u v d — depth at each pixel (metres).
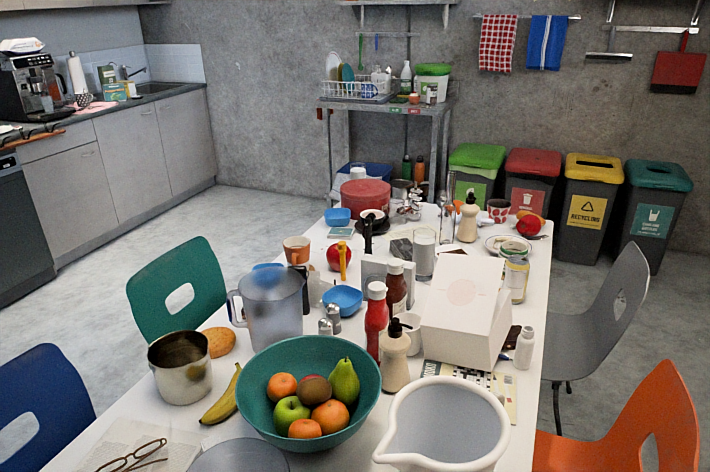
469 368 1.085
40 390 1.096
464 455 0.827
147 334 1.396
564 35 2.732
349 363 0.925
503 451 0.662
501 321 1.087
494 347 1.050
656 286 2.704
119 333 2.399
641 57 2.698
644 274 1.366
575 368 1.484
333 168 3.802
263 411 0.944
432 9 3.017
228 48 3.691
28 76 2.698
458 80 3.148
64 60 3.330
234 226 3.520
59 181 2.846
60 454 0.891
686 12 2.524
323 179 3.882
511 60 2.921
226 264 3.017
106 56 3.647
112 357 2.235
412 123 3.396
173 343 1.059
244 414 0.837
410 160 3.436
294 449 0.822
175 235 3.402
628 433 1.087
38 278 2.772
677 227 3.017
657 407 1.010
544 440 1.256
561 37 2.746
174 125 3.673
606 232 3.206
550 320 1.729
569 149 3.069
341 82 3.011
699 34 2.543
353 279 1.447
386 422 0.957
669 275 2.807
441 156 3.421
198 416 0.976
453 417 0.816
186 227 3.519
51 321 2.494
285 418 0.889
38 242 2.711
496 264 1.078
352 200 1.791
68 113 2.852
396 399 0.752
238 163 4.140
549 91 2.966
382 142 3.547
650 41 2.647
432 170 3.043
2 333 2.403
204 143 4.035
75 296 2.708
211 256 1.639
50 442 1.111
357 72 3.386
